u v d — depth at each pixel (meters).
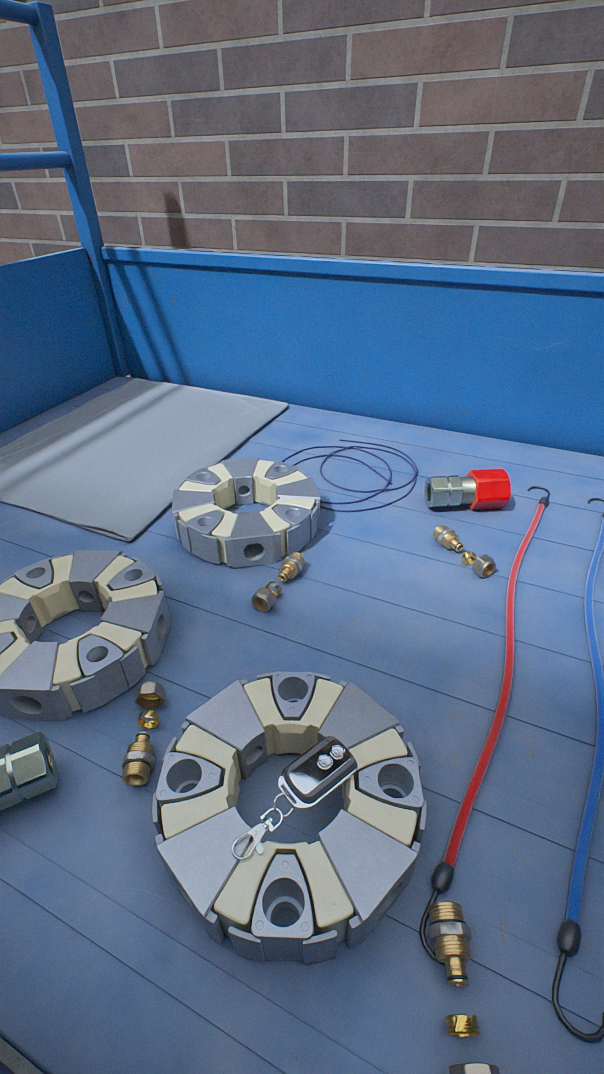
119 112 1.022
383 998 0.310
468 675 0.496
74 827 0.393
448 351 0.850
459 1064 0.273
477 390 0.865
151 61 0.946
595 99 0.729
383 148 0.868
